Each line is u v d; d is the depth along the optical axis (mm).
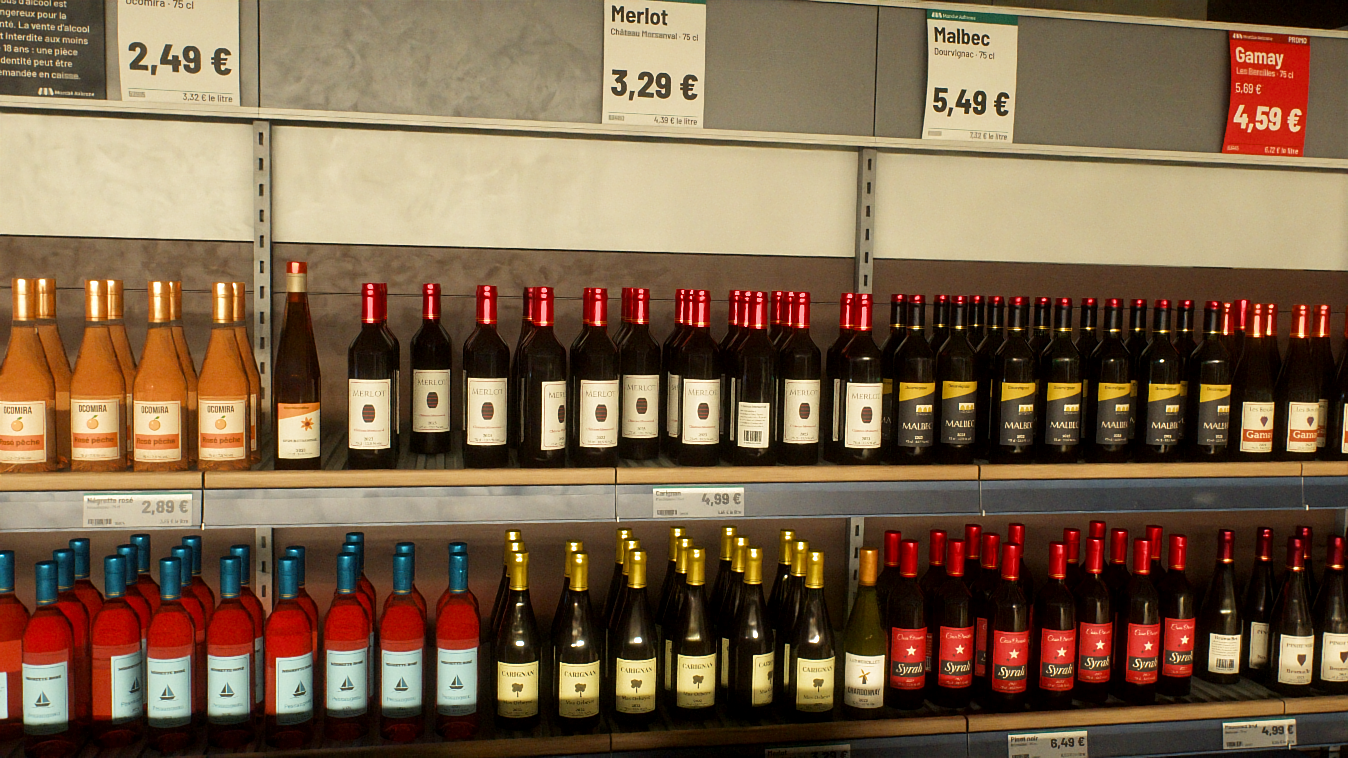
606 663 2237
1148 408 2184
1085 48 2649
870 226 2609
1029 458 2142
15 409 1786
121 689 1912
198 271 2377
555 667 2048
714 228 2577
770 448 2037
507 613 2033
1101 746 2142
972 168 2679
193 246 2371
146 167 2346
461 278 2478
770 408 2030
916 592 2160
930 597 2248
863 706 2107
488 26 2397
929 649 2255
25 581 2363
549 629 2575
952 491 2042
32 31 2225
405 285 2457
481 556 2534
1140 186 2763
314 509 1837
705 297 2054
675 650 2094
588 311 2074
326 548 2470
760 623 2099
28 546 2358
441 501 1875
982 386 2212
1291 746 2208
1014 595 2153
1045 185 2717
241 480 1819
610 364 1984
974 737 2096
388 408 1922
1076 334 2758
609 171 2523
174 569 1907
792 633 2106
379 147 2428
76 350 2346
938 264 2678
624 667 2053
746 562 2112
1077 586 2244
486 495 1889
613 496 1928
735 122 2511
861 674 2103
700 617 2086
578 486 1918
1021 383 2119
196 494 1805
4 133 2292
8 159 2297
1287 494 2168
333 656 1956
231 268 2389
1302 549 2292
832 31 2535
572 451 2084
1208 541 2870
